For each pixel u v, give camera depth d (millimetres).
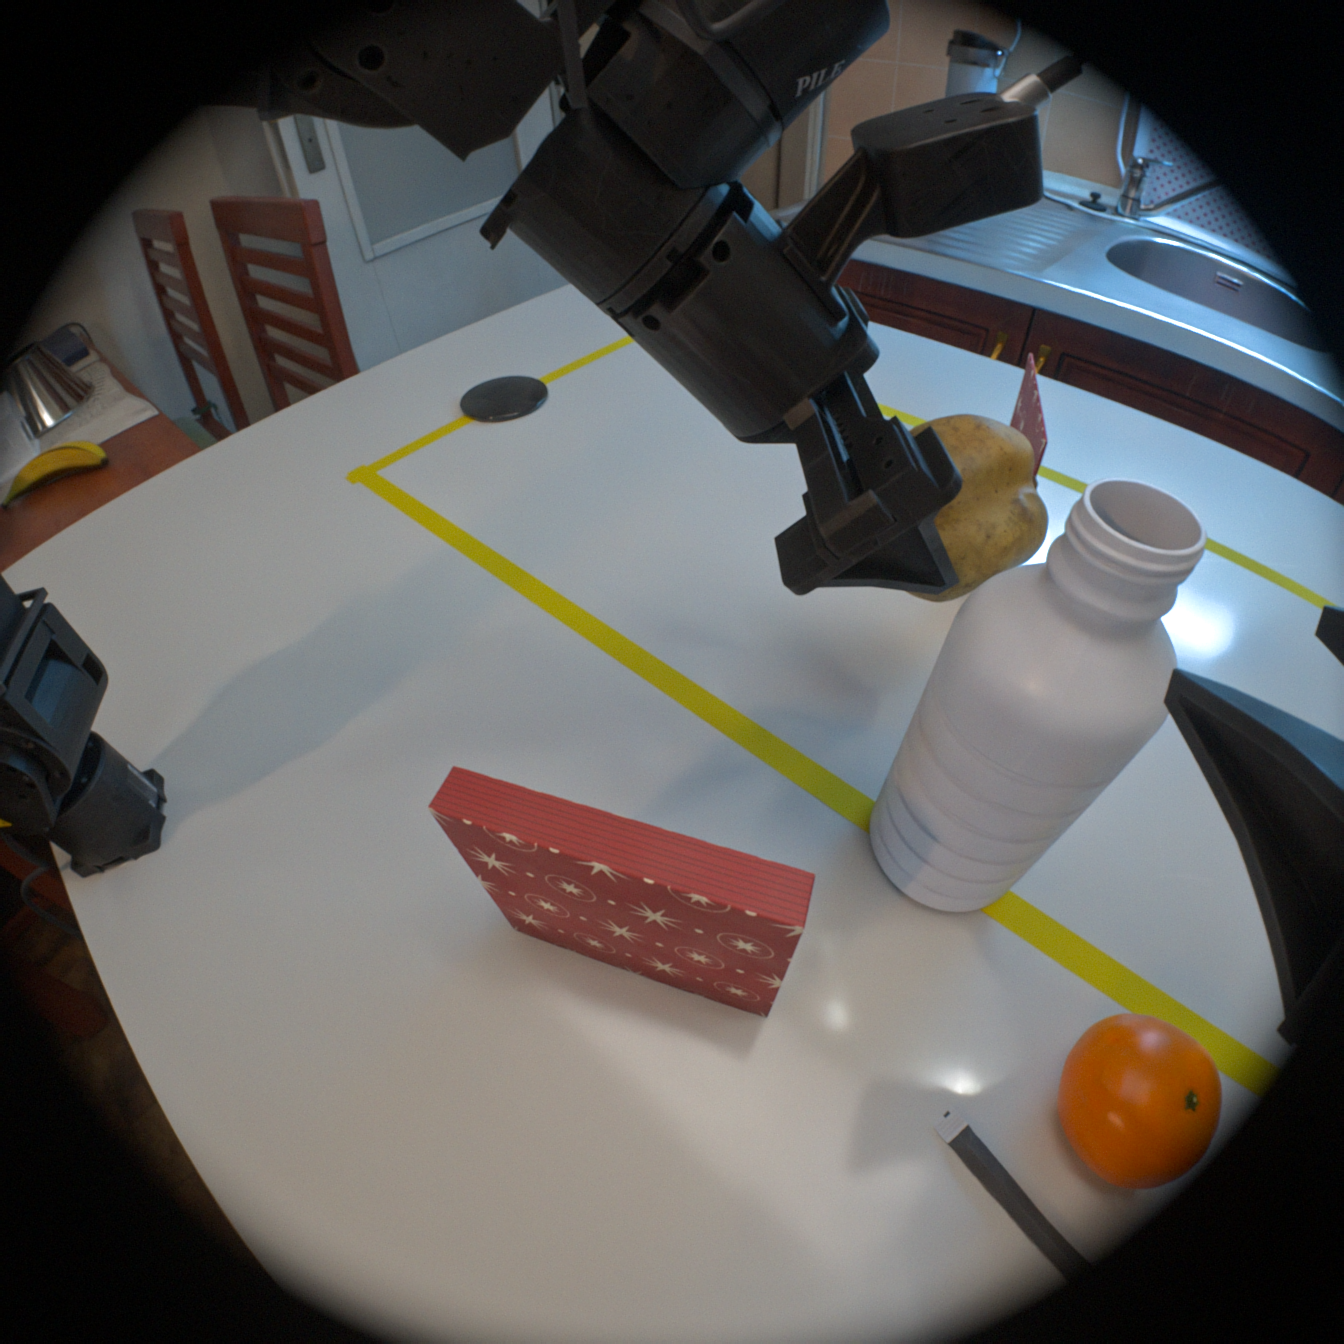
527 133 1546
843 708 378
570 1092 255
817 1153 236
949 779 230
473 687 400
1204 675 381
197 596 471
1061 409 603
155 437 745
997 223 849
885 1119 242
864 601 435
